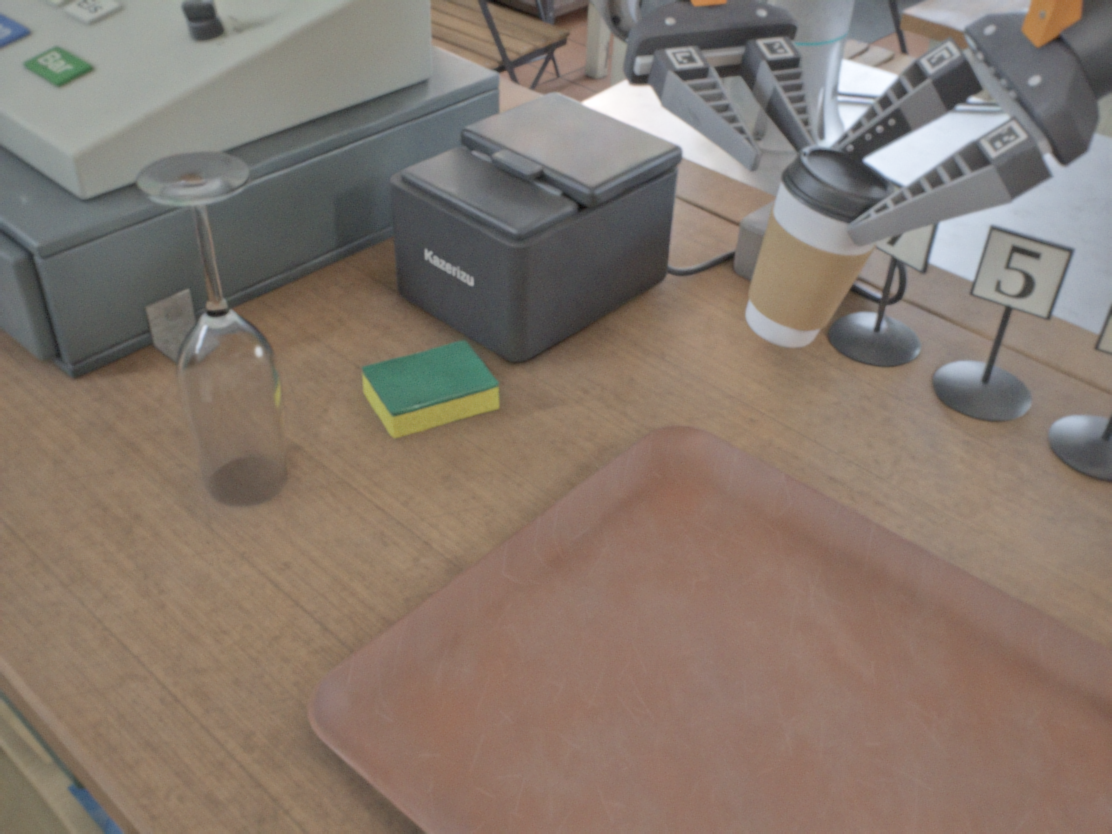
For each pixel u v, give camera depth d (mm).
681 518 741
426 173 859
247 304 917
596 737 610
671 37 736
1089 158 1350
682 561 711
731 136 702
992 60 624
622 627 669
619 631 666
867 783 595
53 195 816
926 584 698
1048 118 577
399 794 569
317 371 853
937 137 1380
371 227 979
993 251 800
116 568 695
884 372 878
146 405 815
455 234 835
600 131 902
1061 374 885
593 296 887
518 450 792
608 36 3523
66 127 813
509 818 572
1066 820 584
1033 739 620
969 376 863
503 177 859
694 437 783
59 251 780
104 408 811
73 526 721
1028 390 863
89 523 724
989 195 596
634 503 750
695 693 635
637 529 732
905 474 788
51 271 781
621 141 890
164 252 840
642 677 642
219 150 871
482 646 654
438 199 844
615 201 852
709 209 1065
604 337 900
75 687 628
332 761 598
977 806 587
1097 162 1343
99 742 602
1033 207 1253
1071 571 723
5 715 1185
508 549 694
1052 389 869
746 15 754
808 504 741
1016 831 578
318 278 950
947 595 692
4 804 1466
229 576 694
